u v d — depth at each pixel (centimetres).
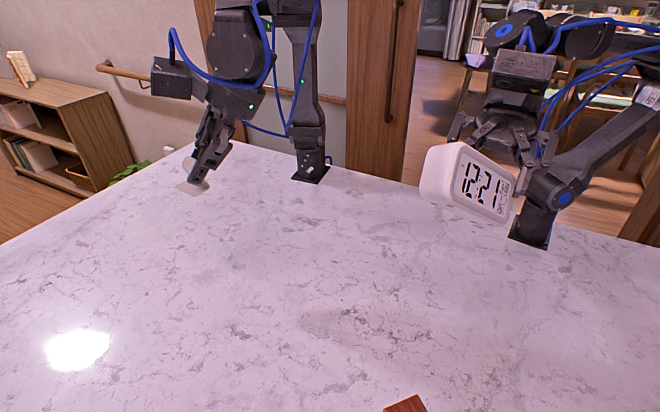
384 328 57.4
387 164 129.2
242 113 49.0
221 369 51.6
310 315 59.3
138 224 78.1
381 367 52.1
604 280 66.2
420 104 345.8
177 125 176.4
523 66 41.9
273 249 72.1
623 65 65.9
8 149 223.7
